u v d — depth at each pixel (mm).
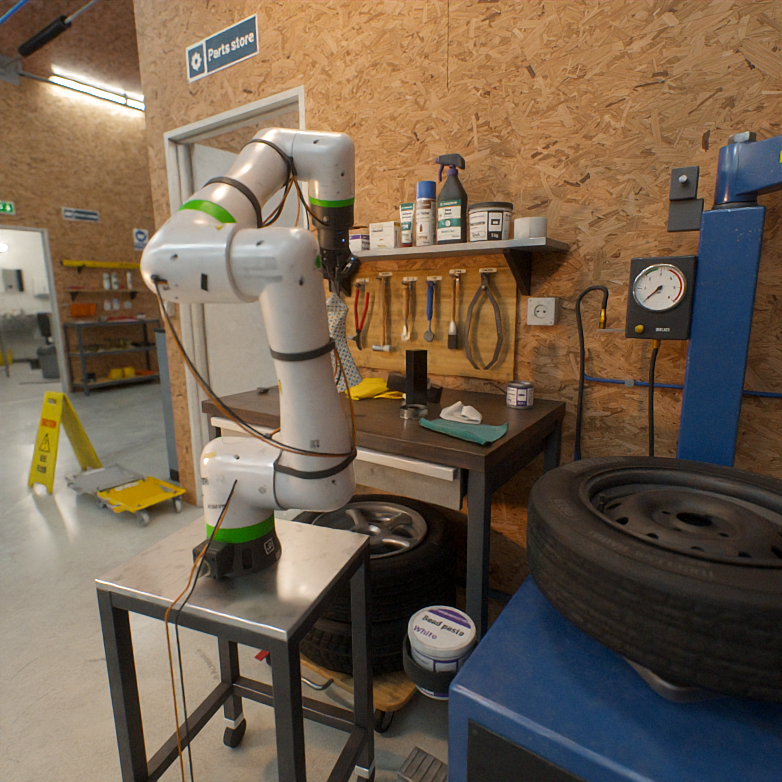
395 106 1703
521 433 1206
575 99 1378
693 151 1243
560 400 1539
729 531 842
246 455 911
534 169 1472
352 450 908
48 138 5809
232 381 2869
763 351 1227
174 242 735
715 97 1201
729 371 1138
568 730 697
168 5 2292
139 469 3477
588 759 662
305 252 713
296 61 1917
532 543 882
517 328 1581
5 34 4774
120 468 3216
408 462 1129
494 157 1534
